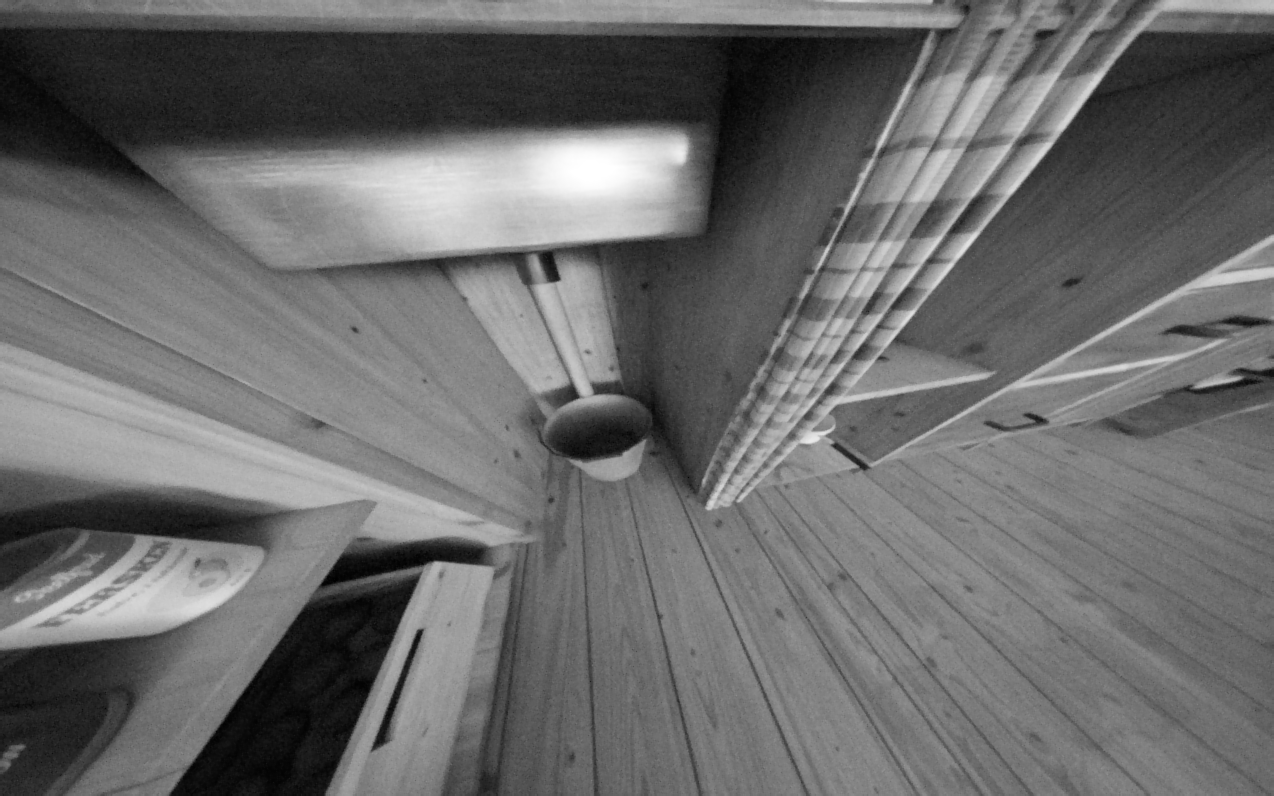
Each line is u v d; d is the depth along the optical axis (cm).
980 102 8.9
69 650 18.1
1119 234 27.9
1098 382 45.2
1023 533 54.3
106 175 14.6
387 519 33.4
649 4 6.3
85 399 13.5
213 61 10.8
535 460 70.0
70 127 13.9
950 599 45.9
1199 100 23.0
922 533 55.6
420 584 35.5
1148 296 27.3
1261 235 22.2
